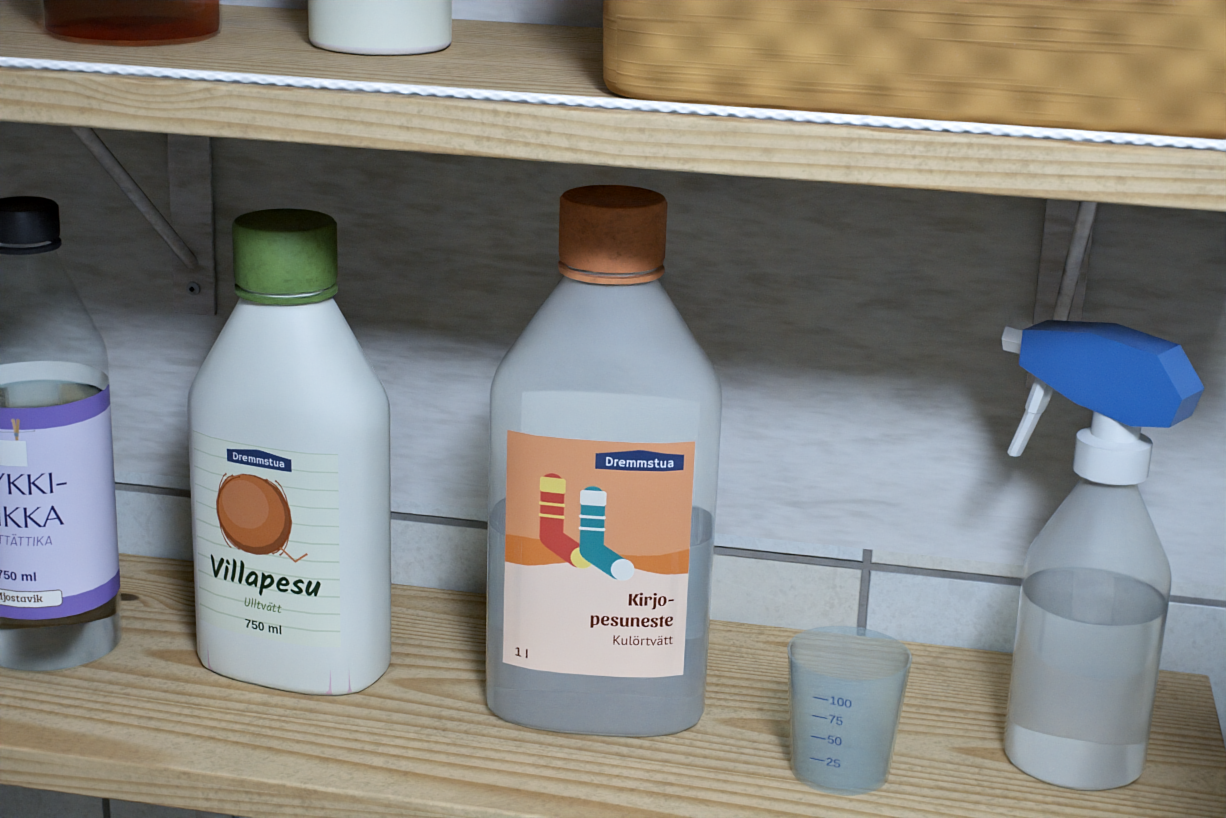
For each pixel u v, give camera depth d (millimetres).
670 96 773
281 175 1037
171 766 900
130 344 1086
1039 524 1020
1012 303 985
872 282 995
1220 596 1014
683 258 1010
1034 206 967
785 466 1036
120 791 908
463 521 1083
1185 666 1031
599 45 920
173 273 1060
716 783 902
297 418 919
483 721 951
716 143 756
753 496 1045
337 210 1037
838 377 1015
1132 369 855
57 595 967
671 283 1015
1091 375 869
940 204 976
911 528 1034
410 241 1035
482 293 1037
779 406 1026
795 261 999
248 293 917
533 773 905
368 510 943
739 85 766
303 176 1034
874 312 1000
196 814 1173
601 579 910
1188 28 729
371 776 897
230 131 792
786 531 1048
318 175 1033
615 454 889
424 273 1039
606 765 914
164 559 1120
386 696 971
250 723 941
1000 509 1022
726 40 760
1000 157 737
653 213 870
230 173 1042
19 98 805
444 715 955
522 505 905
